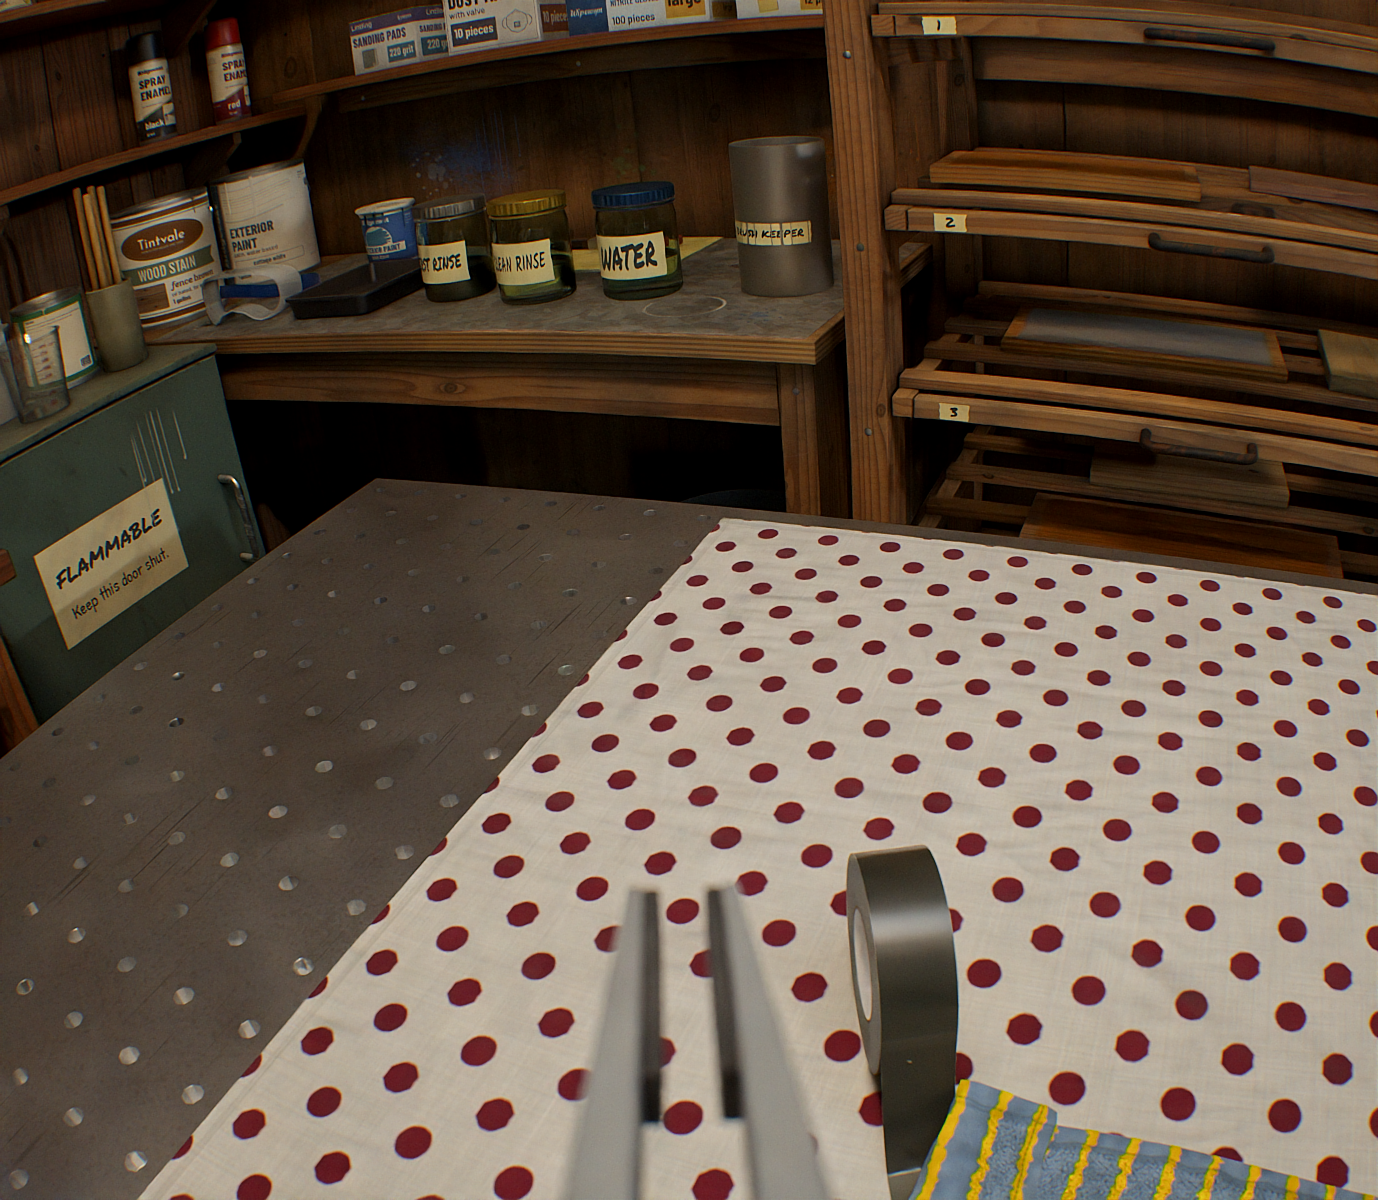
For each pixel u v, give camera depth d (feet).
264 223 5.200
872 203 2.943
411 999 1.653
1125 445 4.029
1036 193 3.104
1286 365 3.284
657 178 4.893
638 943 0.337
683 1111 1.432
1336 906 1.573
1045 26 2.473
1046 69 3.803
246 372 4.472
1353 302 3.768
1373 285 3.687
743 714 2.276
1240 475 3.717
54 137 4.471
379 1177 1.344
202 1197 1.294
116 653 4.046
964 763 2.059
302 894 1.890
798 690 2.333
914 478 4.770
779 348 3.309
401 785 2.164
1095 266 4.238
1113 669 2.274
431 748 2.270
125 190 4.997
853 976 1.574
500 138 5.111
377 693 2.476
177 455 4.209
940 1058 1.309
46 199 4.538
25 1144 1.346
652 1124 0.283
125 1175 1.318
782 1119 0.246
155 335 4.690
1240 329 3.472
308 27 5.189
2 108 4.116
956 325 3.777
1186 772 1.945
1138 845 1.794
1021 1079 1.406
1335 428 2.731
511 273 3.937
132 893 1.901
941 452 5.005
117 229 4.568
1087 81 3.755
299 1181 1.332
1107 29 2.402
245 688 2.545
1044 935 1.647
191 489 4.313
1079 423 3.024
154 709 2.493
